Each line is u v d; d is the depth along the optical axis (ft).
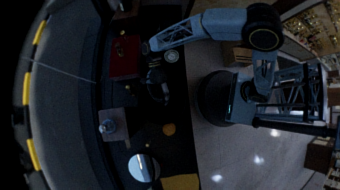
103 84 1.836
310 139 8.306
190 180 2.460
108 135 1.268
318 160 6.540
